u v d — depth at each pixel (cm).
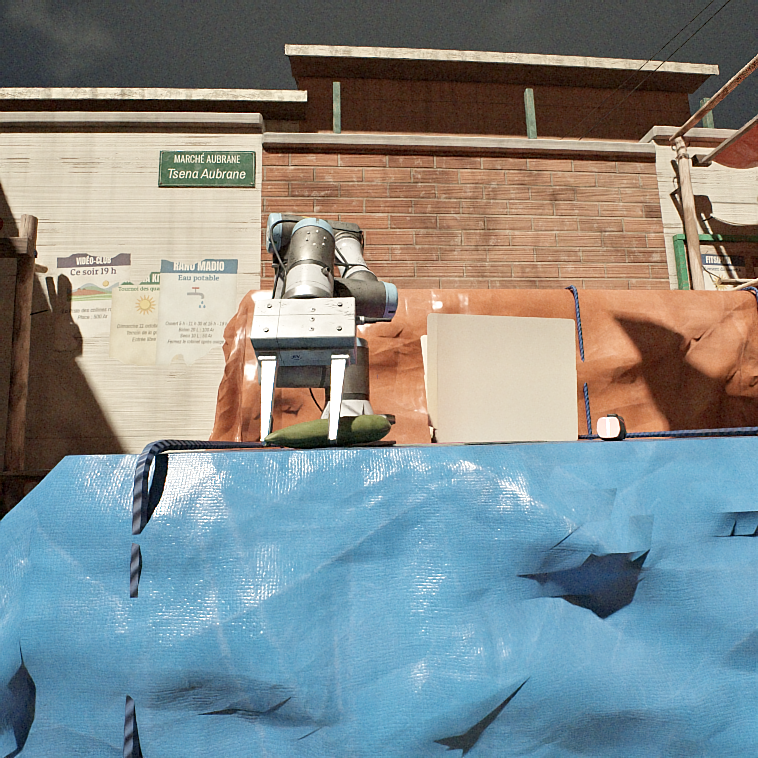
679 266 229.7
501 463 37.0
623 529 33.5
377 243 223.0
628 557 32.3
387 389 123.1
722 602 33.3
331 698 29.7
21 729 30.2
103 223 215.0
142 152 220.7
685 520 35.3
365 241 222.7
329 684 29.9
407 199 226.9
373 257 221.9
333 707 29.9
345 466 36.4
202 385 208.6
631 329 130.5
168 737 30.4
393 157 229.3
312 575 32.3
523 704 31.0
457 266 224.3
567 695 31.5
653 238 233.6
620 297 133.8
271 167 224.2
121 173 218.7
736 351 130.9
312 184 224.5
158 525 32.5
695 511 35.5
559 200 232.6
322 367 91.9
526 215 230.3
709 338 132.6
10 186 214.2
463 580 33.4
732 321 134.8
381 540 34.5
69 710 30.5
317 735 30.6
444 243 225.3
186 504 33.8
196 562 31.7
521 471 36.5
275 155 225.2
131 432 203.9
